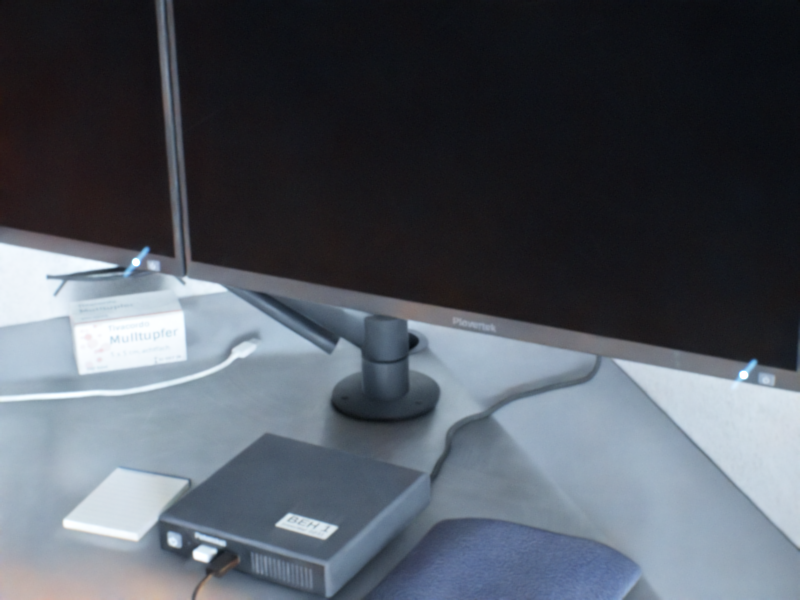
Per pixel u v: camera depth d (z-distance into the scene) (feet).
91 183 6.033
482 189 5.452
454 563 5.873
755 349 5.271
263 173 5.746
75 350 7.255
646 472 6.477
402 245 5.631
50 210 6.141
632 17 5.077
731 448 6.400
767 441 6.153
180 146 5.840
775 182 5.073
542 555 5.891
